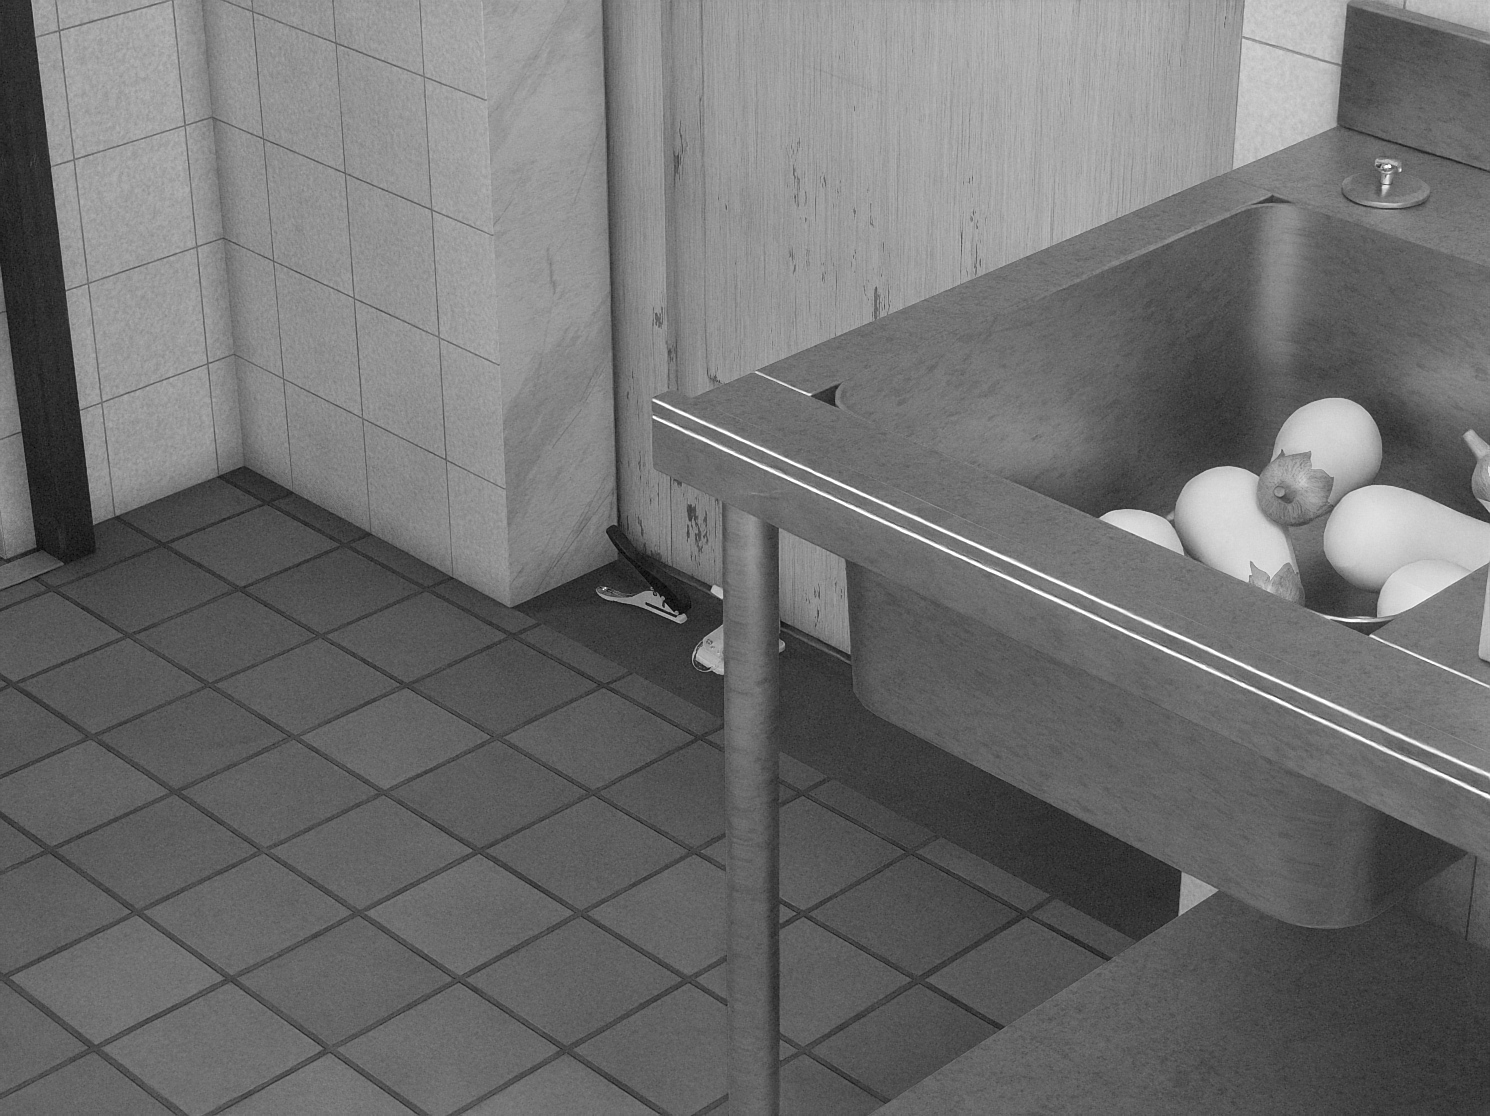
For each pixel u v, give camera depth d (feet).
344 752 10.745
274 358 12.209
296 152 11.614
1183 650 5.686
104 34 11.476
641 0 10.828
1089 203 9.676
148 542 12.085
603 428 11.641
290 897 9.988
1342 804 6.030
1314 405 7.461
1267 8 8.145
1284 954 8.568
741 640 6.803
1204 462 7.762
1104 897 9.958
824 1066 9.211
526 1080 9.163
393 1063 9.237
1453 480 7.500
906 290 10.402
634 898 9.970
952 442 7.041
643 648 11.351
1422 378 7.476
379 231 11.400
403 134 11.089
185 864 10.155
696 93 10.858
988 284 7.163
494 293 11.019
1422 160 7.816
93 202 11.695
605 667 11.234
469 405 11.362
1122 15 9.323
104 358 11.975
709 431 6.461
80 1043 9.331
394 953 9.719
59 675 11.210
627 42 10.957
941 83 9.960
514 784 10.561
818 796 10.483
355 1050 9.293
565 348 11.357
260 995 9.533
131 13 11.528
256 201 11.922
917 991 9.529
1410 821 5.428
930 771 10.615
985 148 9.917
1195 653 5.666
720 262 11.041
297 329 12.019
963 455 7.083
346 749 10.762
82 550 11.963
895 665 6.792
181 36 11.719
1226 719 5.666
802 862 10.142
